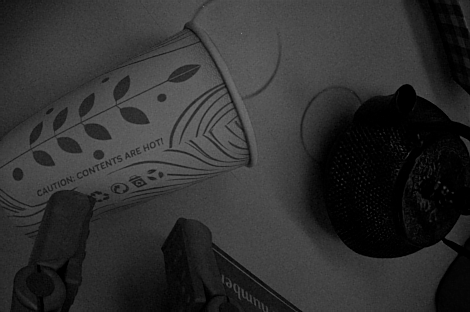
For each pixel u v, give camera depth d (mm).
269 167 237
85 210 95
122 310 213
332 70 243
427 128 188
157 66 136
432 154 200
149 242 211
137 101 131
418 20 269
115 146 130
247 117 135
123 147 131
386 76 264
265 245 248
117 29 181
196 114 133
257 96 222
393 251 224
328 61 240
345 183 213
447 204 206
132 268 210
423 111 216
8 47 159
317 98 242
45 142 129
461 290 327
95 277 202
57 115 134
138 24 185
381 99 209
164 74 134
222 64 131
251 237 242
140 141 131
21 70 165
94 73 181
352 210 215
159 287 220
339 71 245
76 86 178
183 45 139
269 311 226
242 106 133
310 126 244
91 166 130
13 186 127
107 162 131
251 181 233
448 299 339
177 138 134
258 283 244
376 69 259
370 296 308
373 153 206
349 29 242
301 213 256
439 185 205
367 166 207
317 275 275
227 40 207
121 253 206
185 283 97
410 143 203
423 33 274
